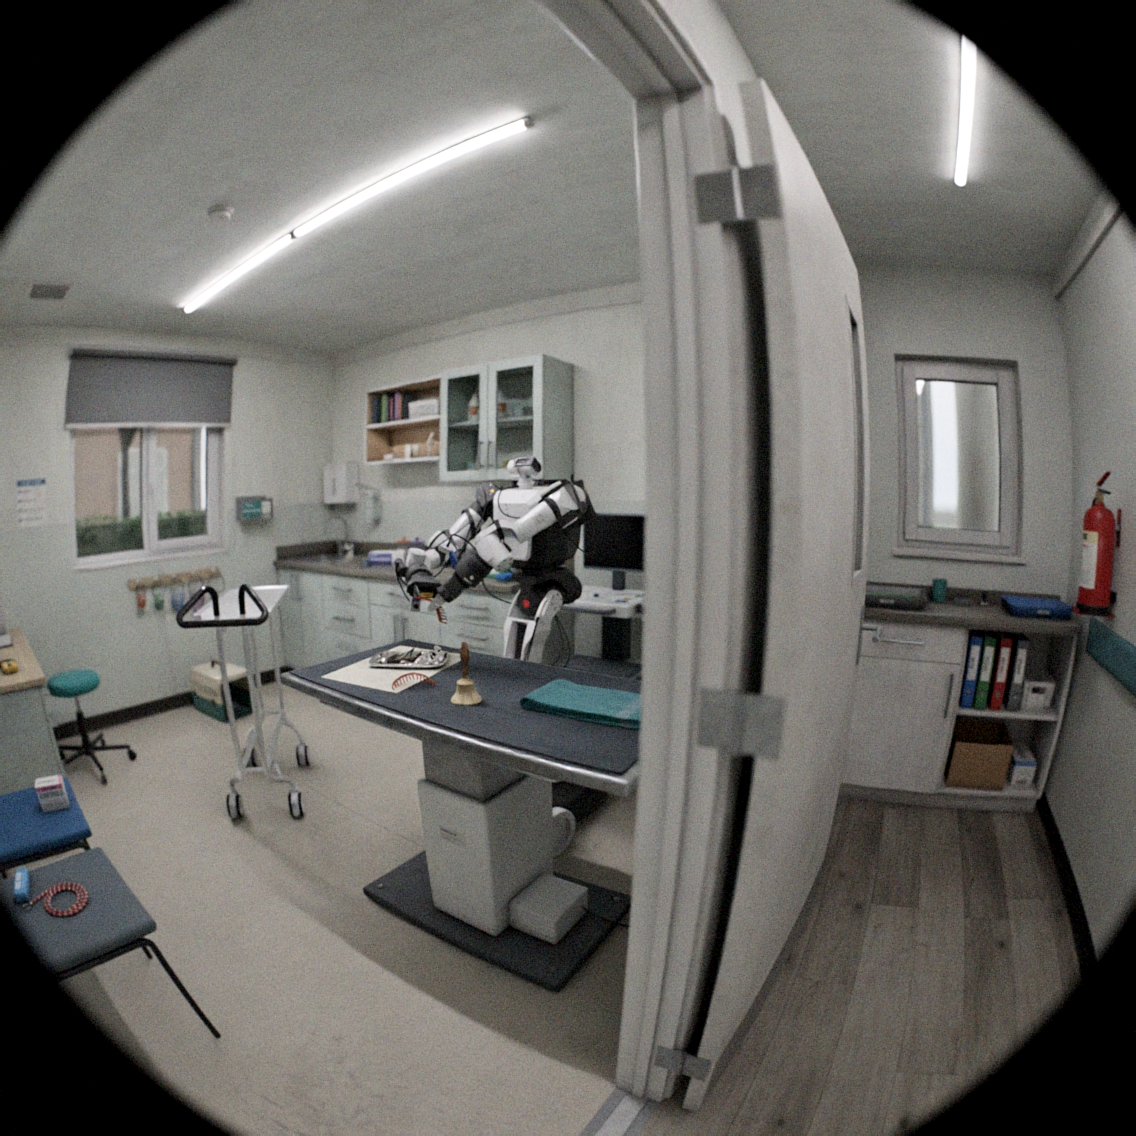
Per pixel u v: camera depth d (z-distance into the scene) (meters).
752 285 0.842
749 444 0.760
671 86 0.660
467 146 1.490
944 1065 0.814
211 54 0.782
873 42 0.814
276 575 3.990
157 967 1.128
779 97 1.165
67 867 0.946
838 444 0.941
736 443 0.750
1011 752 1.926
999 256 1.821
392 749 3.004
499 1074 1.025
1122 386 1.259
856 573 1.263
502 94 1.241
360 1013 1.185
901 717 2.158
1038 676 2.055
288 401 3.934
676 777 0.820
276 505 3.945
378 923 1.603
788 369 0.682
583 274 2.837
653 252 0.753
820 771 1.104
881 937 1.408
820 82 1.049
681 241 0.719
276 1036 1.022
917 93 0.964
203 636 3.458
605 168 1.707
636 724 1.332
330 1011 1.169
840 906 1.614
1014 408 2.109
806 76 1.037
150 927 0.877
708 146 0.680
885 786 2.208
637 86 0.677
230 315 2.923
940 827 1.966
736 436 0.749
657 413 0.785
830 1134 0.721
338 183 1.661
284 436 3.945
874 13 0.704
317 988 1.251
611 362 3.080
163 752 2.605
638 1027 0.925
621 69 0.633
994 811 1.976
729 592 0.764
